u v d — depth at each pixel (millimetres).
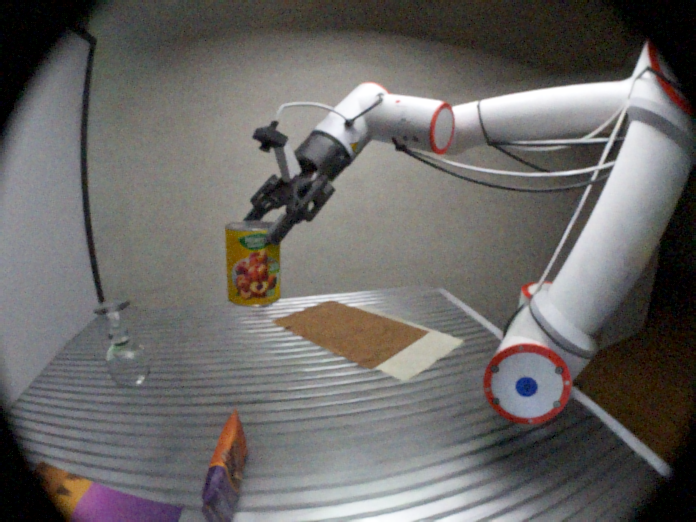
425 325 886
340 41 1176
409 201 1435
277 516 338
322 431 509
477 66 1318
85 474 327
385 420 541
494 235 1574
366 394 607
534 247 1652
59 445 364
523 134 439
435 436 497
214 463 343
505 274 1652
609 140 327
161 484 358
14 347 466
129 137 1095
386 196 1408
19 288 515
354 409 565
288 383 644
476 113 461
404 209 1441
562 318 324
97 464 357
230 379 649
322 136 461
